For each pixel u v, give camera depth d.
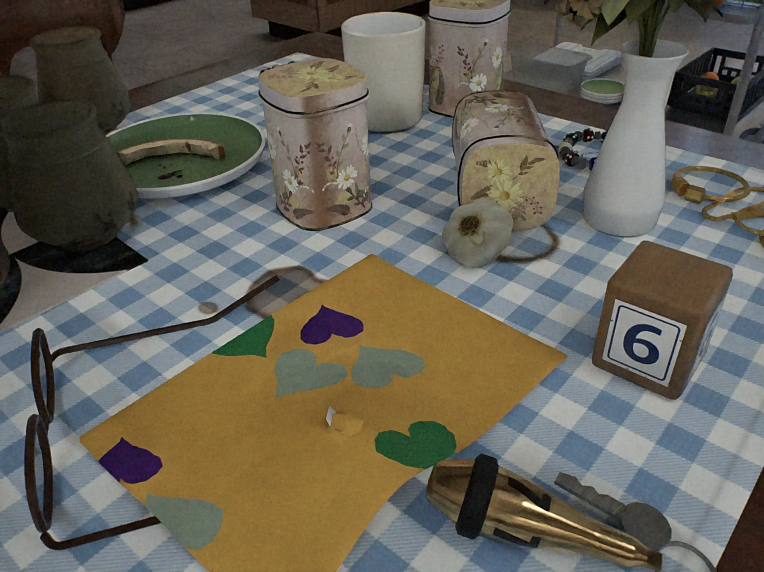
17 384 0.381
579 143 0.610
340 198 0.497
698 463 0.318
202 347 0.400
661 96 0.429
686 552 0.281
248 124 0.626
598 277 0.442
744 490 0.305
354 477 0.292
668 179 0.548
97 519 0.306
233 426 0.343
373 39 0.587
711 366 0.370
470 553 0.285
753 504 0.299
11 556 0.292
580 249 0.470
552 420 0.343
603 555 0.271
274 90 0.452
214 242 0.496
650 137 0.441
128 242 0.501
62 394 0.373
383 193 0.548
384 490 0.286
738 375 0.364
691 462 0.318
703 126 1.900
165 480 0.315
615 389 0.359
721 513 0.295
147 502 0.304
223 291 0.446
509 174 0.463
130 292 0.449
